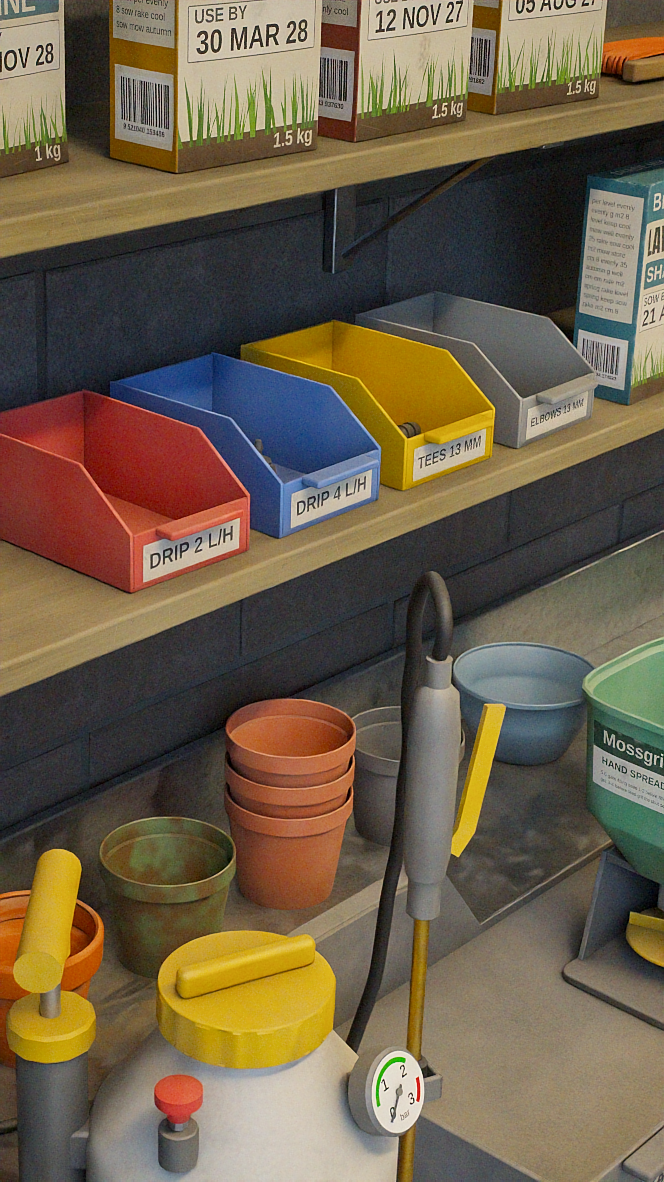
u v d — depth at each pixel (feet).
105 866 5.272
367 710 6.378
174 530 4.368
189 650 5.759
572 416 5.532
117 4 4.124
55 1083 3.559
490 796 6.340
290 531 4.738
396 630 6.521
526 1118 4.853
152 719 5.729
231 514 4.476
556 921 5.659
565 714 6.398
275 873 5.627
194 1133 3.409
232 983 3.518
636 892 5.555
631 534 7.494
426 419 5.386
